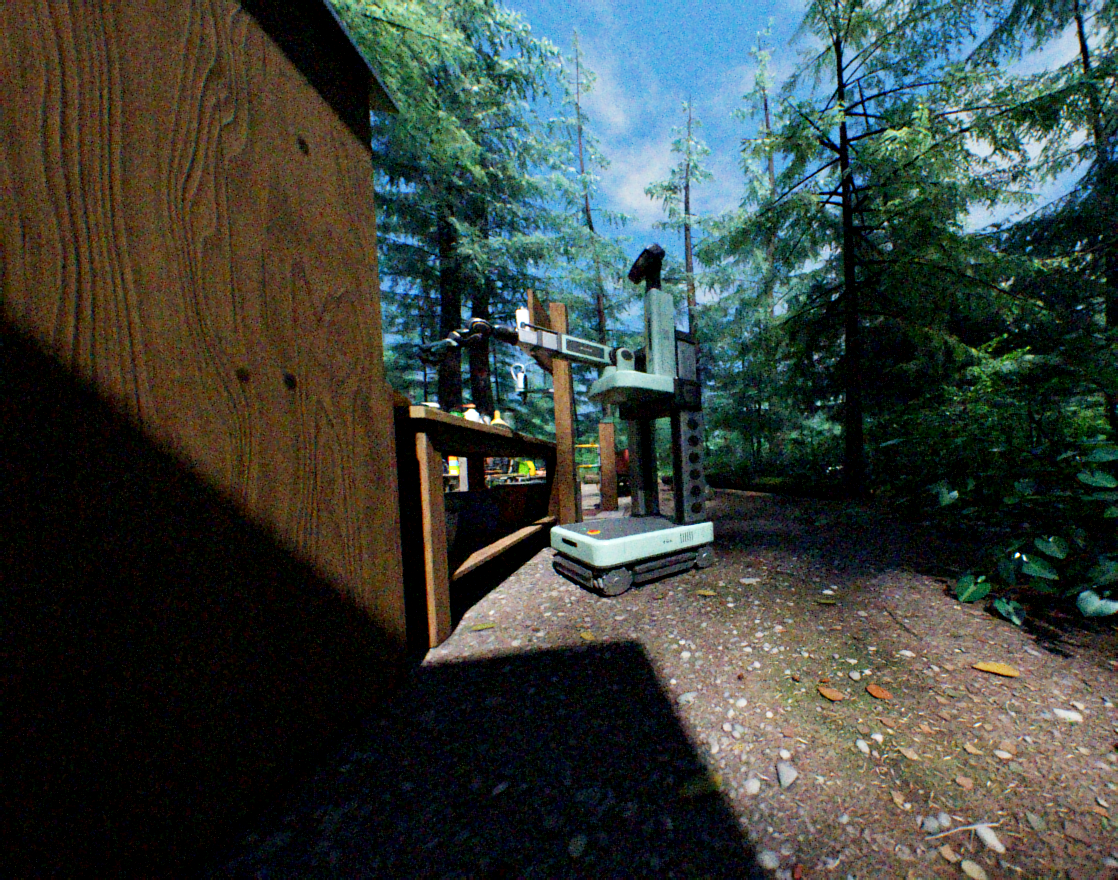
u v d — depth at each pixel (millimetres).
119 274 336
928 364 4667
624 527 1378
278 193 491
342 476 574
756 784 458
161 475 359
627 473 4812
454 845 394
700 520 1442
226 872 372
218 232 418
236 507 423
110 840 314
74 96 314
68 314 305
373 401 648
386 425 678
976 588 1022
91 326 317
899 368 5101
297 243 516
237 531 423
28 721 276
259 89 472
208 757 385
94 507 314
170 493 365
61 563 295
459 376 9193
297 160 522
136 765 332
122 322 336
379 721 595
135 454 341
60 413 298
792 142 3596
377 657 629
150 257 358
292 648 481
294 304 507
